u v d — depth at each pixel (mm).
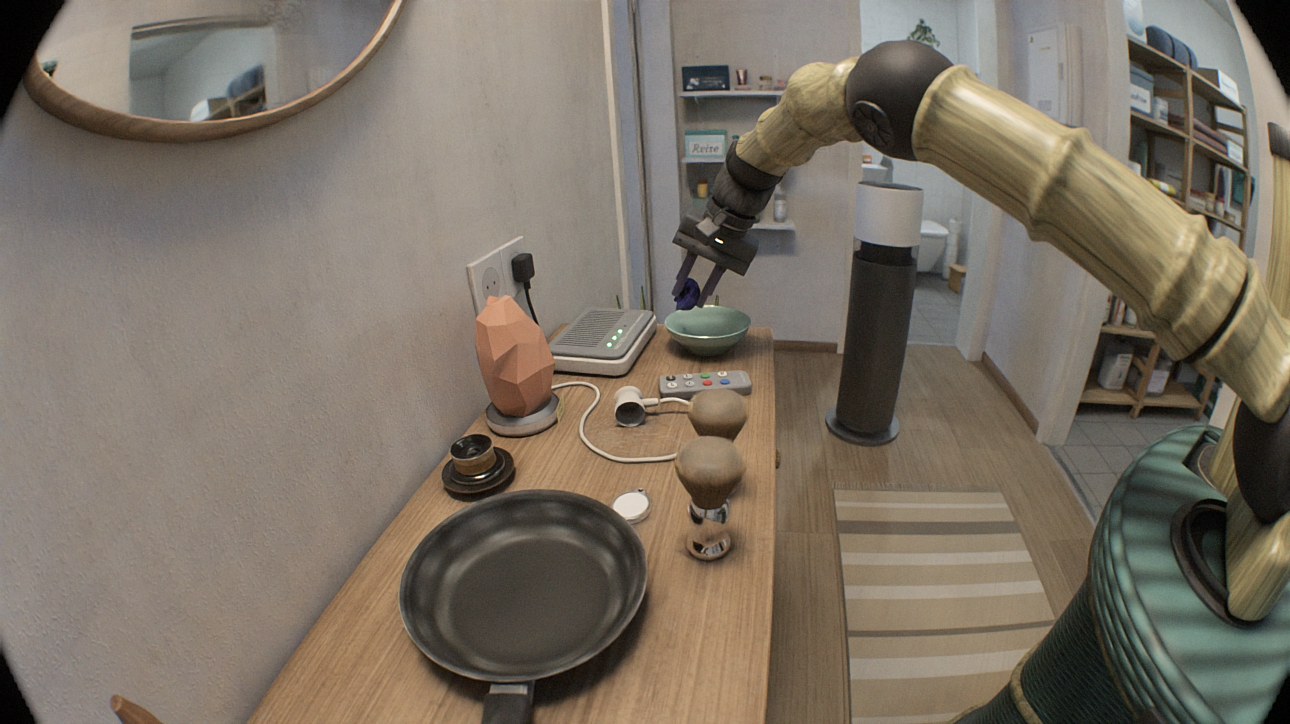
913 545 1389
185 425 260
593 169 1110
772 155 510
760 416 633
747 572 417
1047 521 1369
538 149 819
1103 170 202
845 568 1351
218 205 270
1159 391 1727
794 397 2221
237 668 277
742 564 426
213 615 266
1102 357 2037
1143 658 168
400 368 521
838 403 1951
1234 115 1059
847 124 362
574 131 974
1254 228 1305
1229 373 151
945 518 1467
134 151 184
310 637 349
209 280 274
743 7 1866
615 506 492
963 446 1797
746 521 473
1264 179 395
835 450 1859
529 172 795
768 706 1008
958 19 2904
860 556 1383
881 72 290
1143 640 174
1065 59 1161
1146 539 227
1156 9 1033
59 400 152
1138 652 174
